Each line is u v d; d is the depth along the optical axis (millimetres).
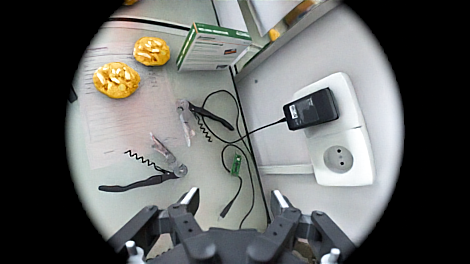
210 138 270
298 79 268
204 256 58
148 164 206
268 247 64
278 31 251
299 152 287
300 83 266
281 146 319
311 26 231
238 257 67
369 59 175
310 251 253
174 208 108
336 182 198
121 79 206
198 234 75
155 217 101
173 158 224
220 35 220
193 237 72
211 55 265
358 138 171
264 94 337
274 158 339
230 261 64
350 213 219
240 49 278
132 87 216
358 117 169
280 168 315
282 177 328
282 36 251
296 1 240
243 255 68
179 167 229
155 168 210
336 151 208
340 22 193
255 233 85
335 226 86
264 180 374
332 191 242
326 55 222
